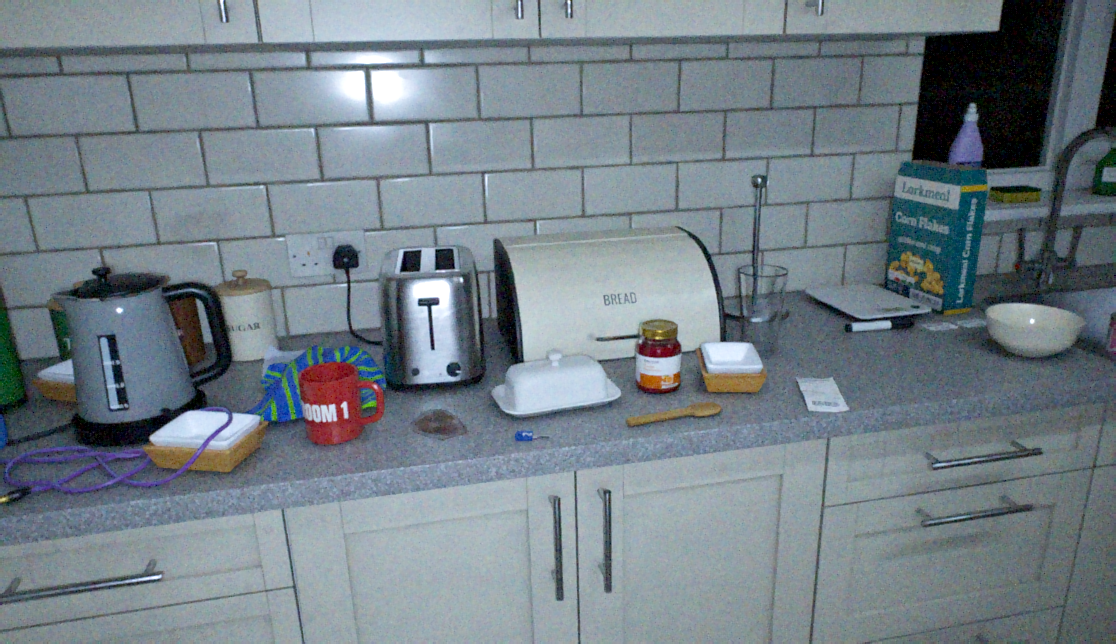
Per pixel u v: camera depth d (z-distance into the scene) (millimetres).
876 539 1310
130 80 1366
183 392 1164
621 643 1249
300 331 1564
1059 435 1329
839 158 1709
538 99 1529
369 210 1523
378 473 1024
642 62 1552
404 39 1149
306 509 1060
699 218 1679
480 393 1263
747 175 1673
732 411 1175
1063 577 1425
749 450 1190
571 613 1209
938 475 1288
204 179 1440
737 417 1155
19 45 1046
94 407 1106
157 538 1035
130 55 1354
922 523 1261
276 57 1405
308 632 1118
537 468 1074
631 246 1472
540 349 1356
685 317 1407
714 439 1123
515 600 1189
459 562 1147
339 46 1291
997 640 1438
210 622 1080
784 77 1625
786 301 1715
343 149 1478
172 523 983
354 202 1512
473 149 1531
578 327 1367
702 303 1416
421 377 1263
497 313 1571
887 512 1288
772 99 1635
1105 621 1499
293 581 1095
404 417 1182
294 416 1169
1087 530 1402
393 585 1135
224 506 991
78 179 1394
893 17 1304
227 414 1078
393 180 1515
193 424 1094
